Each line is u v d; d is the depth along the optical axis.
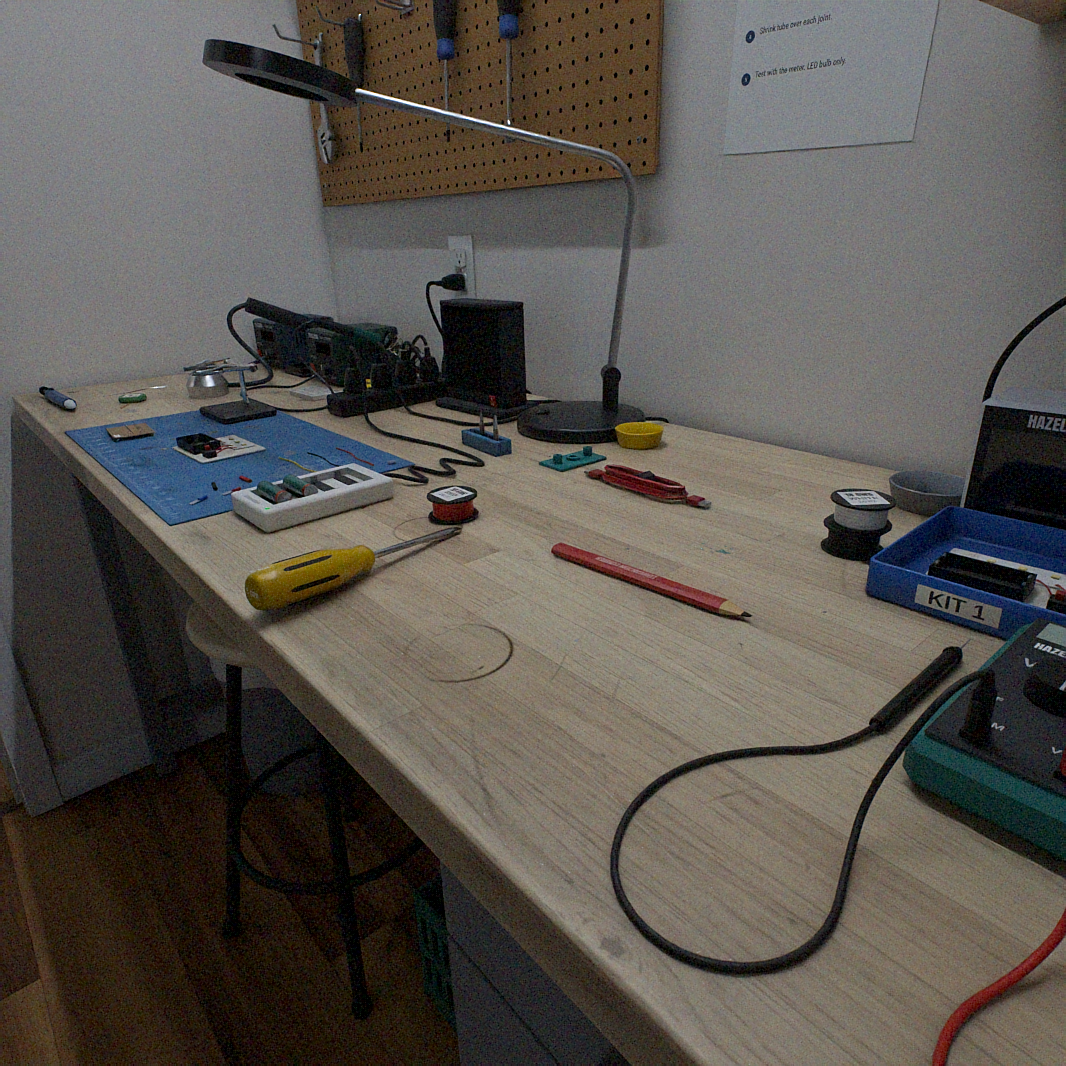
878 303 0.760
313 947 1.225
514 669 0.442
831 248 0.782
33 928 1.279
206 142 1.414
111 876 1.376
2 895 1.346
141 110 1.333
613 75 0.907
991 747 0.319
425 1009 1.122
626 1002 0.257
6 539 1.373
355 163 1.409
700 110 0.855
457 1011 0.496
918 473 0.701
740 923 0.278
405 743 0.381
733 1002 0.250
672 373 0.988
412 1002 1.133
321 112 1.414
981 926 0.275
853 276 0.772
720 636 0.471
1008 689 0.358
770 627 0.480
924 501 0.647
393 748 0.377
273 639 0.484
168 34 1.330
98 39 1.268
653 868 0.302
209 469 0.844
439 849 0.351
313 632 0.491
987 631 0.464
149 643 1.598
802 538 0.615
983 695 0.315
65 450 0.971
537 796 0.342
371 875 1.081
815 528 0.634
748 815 0.328
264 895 1.324
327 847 1.422
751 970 0.258
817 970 0.260
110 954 1.227
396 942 1.228
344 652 0.466
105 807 1.544
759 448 0.867
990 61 0.637
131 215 1.365
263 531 0.665
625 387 1.060
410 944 1.224
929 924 0.276
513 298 1.196
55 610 1.459
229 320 1.338
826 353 0.817
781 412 0.879
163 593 1.588
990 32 0.632
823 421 0.841
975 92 0.651
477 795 0.344
